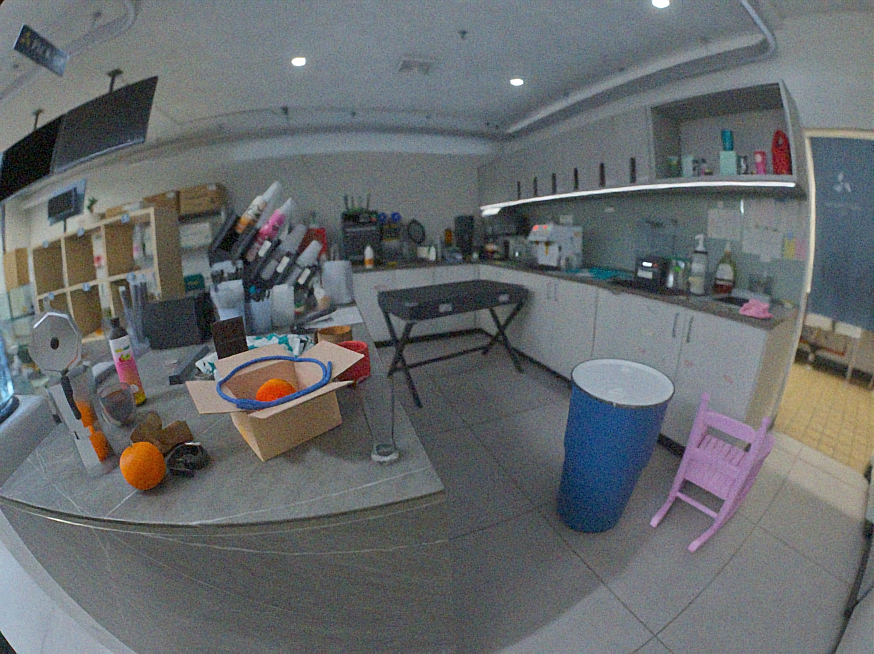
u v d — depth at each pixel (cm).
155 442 35.5
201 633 26.8
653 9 117.3
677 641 52.6
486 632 73.7
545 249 288.5
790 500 88.5
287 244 146.4
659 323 159.3
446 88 283.7
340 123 355.8
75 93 85.8
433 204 428.1
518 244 383.3
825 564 43.8
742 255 164.6
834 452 100.0
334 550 32.1
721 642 43.7
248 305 100.8
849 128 64.0
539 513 128.4
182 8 81.7
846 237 89.5
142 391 50.9
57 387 22.1
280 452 42.5
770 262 144.5
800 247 121.0
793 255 126.9
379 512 33.7
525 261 343.3
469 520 127.5
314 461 41.6
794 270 128.0
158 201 257.4
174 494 29.5
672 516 110.2
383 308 249.3
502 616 79.7
